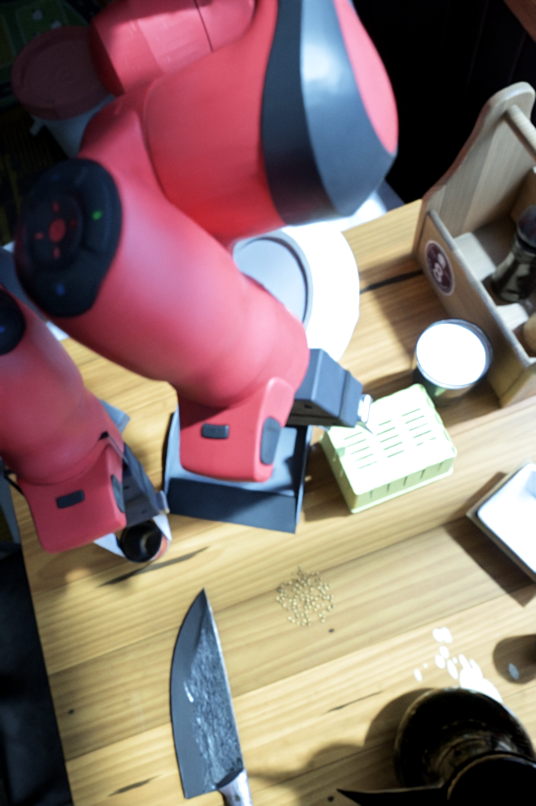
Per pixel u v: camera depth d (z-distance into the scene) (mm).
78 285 238
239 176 274
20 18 2113
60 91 1642
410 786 517
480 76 884
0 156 1915
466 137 994
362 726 593
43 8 2114
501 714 527
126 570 678
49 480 427
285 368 346
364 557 646
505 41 794
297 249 571
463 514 647
